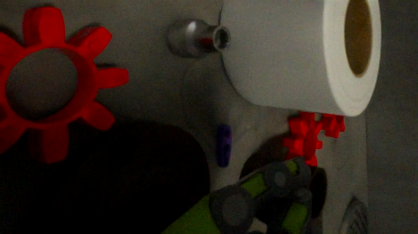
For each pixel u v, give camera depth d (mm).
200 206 152
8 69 155
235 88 316
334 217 536
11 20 174
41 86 185
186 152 253
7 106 155
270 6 271
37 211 179
